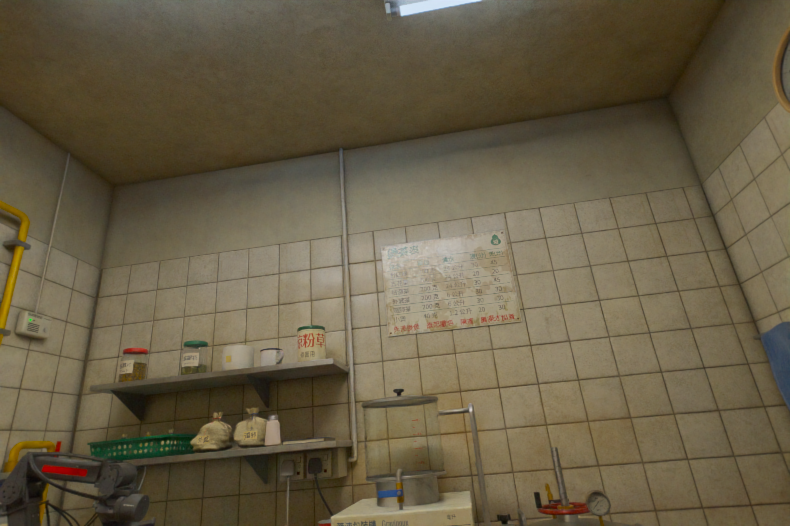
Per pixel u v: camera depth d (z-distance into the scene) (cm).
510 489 167.2
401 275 202.5
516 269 196.5
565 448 169.3
